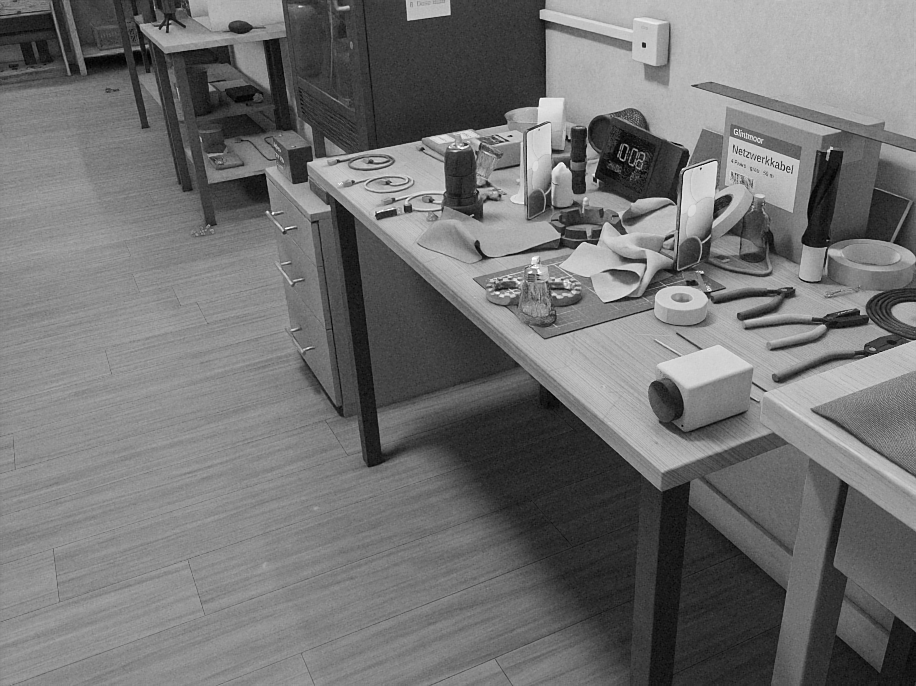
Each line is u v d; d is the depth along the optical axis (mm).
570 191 1587
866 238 1378
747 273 1324
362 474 2237
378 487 2188
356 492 2175
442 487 2174
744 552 1915
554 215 1503
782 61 1489
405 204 1623
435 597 1857
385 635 1775
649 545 1055
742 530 1902
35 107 5902
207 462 2318
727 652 1692
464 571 1919
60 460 2362
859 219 1347
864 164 1301
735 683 1630
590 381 1091
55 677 1728
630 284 1299
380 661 1719
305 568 1954
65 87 6391
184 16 5695
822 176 1224
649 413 1024
